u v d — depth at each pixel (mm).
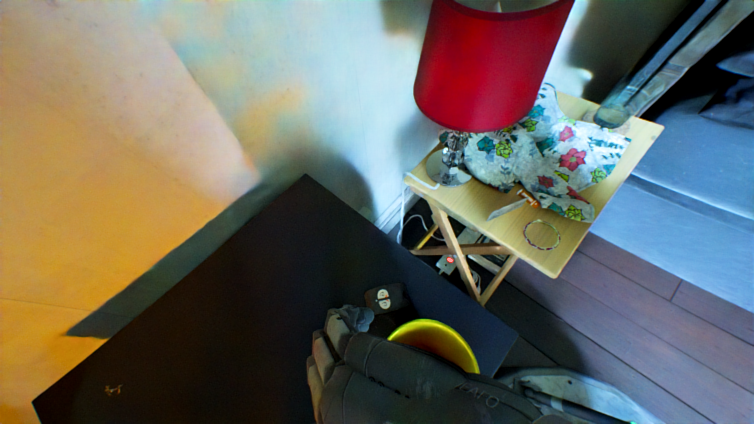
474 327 376
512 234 631
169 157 397
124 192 382
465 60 392
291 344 384
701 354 1013
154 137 370
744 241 851
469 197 680
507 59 379
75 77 296
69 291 410
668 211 906
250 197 549
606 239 1116
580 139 678
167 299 427
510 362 1026
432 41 418
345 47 517
